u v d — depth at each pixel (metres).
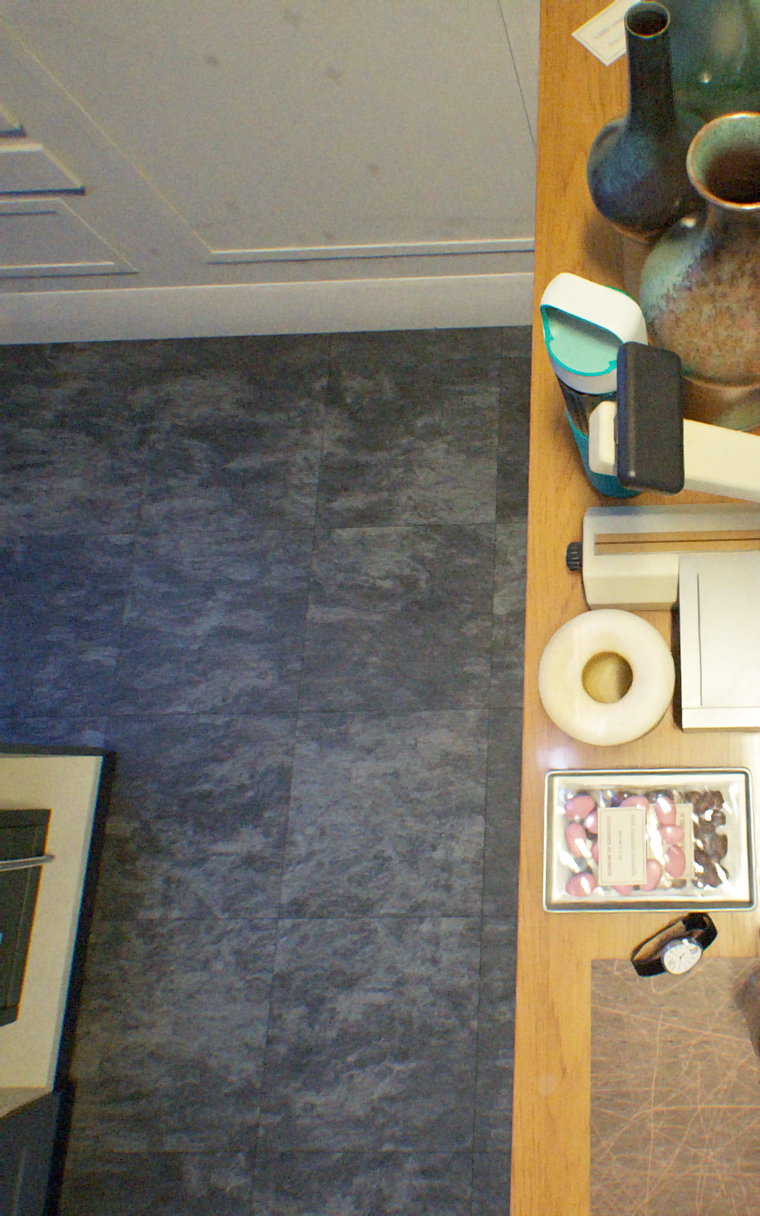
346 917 1.518
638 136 0.578
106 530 1.731
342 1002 1.482
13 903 1.386
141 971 1.511
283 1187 1.413
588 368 0.498
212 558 1.704
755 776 0.656
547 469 0.729
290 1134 1.433
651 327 0.585
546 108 0.826
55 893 1.437
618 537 0.635
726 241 0.511
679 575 0.626
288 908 1.526
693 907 0.613
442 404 1.768
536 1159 0.596
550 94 0.830
